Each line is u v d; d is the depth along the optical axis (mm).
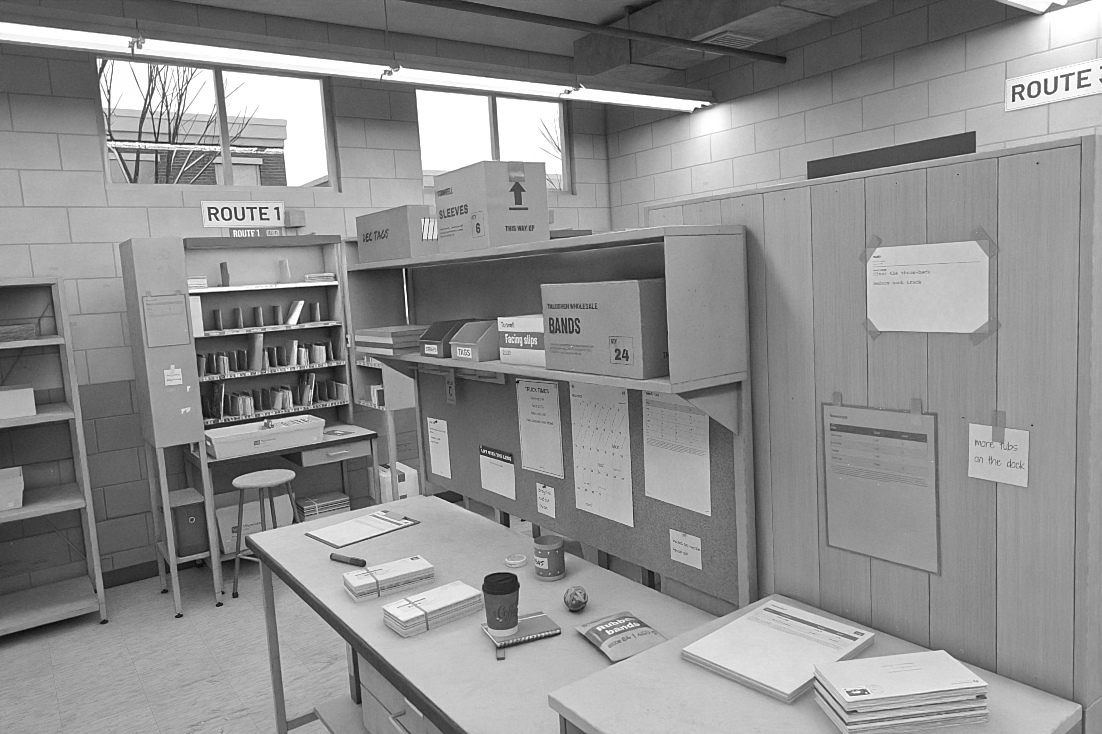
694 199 1719
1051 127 3818
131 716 3122
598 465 2065
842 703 1144
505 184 1990
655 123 6015
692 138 5723
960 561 1321
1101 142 1105
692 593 1868
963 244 1256
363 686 1875
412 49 5448
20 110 4169
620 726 1200
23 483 3899
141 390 4130
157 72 13649
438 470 2856
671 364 1476
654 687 1306
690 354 1505
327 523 2695
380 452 5477
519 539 2409
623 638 1644
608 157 6506
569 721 1299
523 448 2359
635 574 2108
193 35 3527
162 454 3966
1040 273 1170
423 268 2786
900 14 4362
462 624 1839
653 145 6059
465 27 5361
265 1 4662
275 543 2516
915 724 1144
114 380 4495
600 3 5048
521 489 2400
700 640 1421
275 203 4960
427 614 1818
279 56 3771
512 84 4632
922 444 1351
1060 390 1166
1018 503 1233
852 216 1411
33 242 4234
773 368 1595
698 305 1510
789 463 1589
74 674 3507
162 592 4401
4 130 4134
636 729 1190
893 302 1364
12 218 4175
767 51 5106
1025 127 3912
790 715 1202
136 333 4040
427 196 5577
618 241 1559
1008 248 1202
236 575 4264
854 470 1466
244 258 4864
